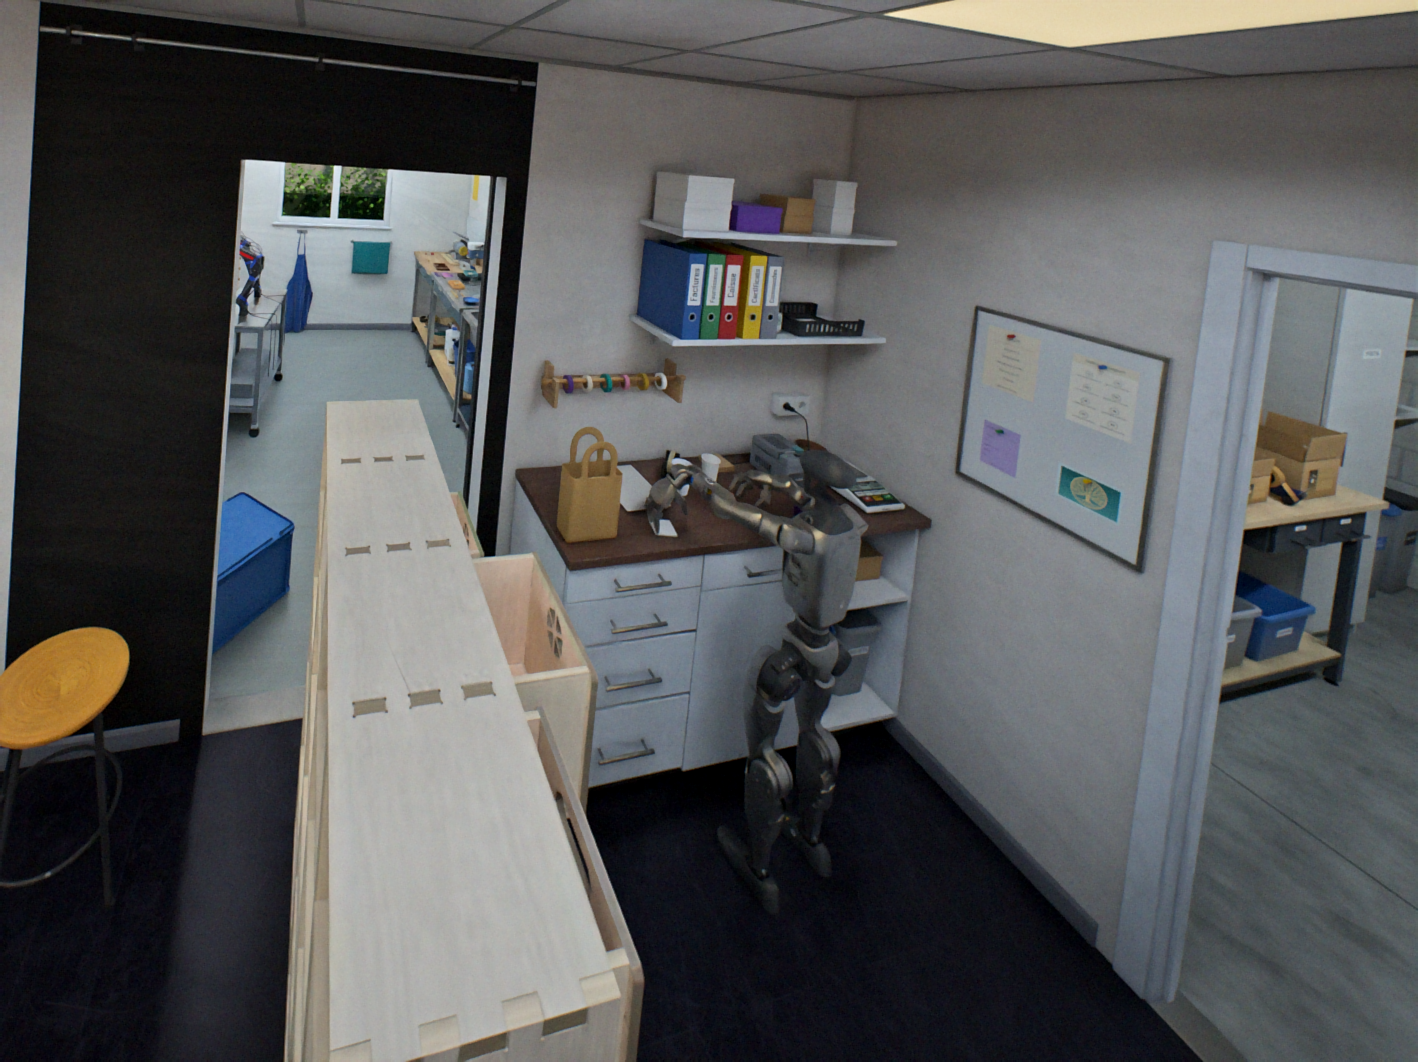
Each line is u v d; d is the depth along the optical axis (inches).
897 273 91.22
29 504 71.78
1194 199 61.14
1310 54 48.28
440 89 81.64
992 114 79.97
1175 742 59.45
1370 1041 58.78
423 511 48.82
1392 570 128.05
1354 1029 59.55
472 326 157.28
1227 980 62.49
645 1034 55.20
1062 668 68.74
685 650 74.75
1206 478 58.68
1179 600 59.87
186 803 70.67
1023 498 73.24
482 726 31.31
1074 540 68.51
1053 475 70.52
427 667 34.51
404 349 225.75
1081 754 66.60
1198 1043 57.56
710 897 65.86
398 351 223.16
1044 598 70.82
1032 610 71.87
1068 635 68.43
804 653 65.98
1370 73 51.44
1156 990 60.38
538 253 86.92
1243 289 57.38
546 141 86.15
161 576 76.20
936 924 65.15
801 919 64.60
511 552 87.61
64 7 69.49
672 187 85.01
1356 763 88.39
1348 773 86.71
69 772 72.92
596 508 72.75
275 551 100.69
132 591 75.41
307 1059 30.11
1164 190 63.34
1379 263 50.09
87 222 71.50
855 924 64.56
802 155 98.00
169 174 73.50
